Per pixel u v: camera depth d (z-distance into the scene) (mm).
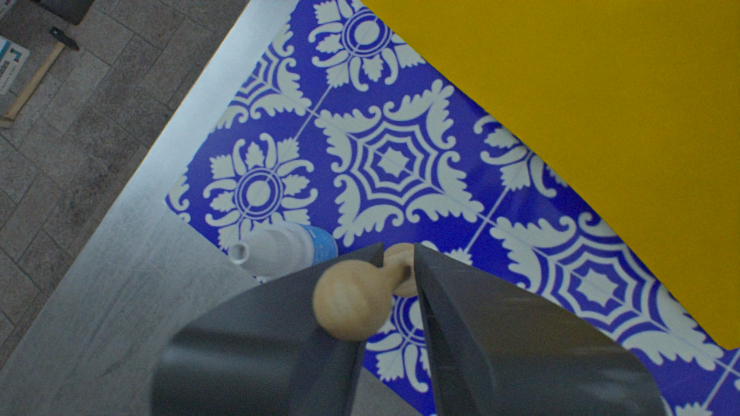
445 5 168
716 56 115
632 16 127
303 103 179
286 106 181
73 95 1036
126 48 1022
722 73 115
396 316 154
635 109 125
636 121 125
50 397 188
